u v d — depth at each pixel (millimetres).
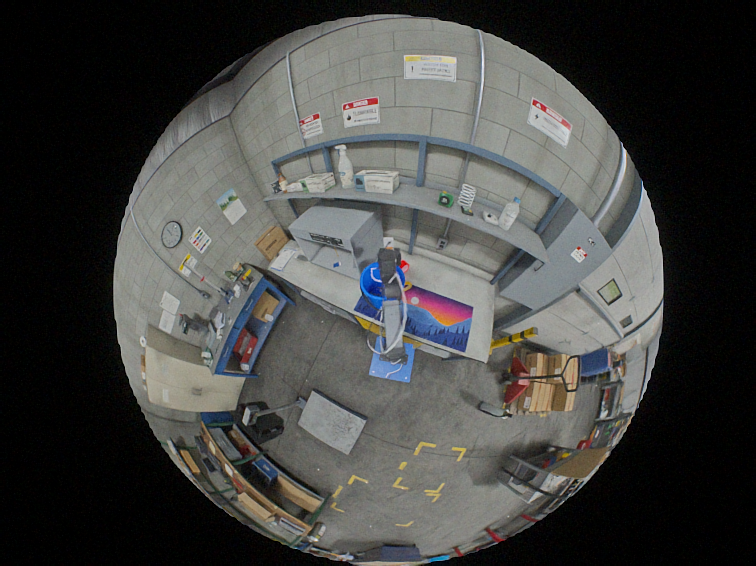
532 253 476
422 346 1549
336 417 1208
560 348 1182
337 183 809
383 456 1004
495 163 440
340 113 422
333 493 555
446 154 529
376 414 1312
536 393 920
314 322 1895
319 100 318
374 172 667
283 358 1610
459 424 1173
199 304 811
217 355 787
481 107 217
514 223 577
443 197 558
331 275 1190
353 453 1014
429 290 1100
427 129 439
